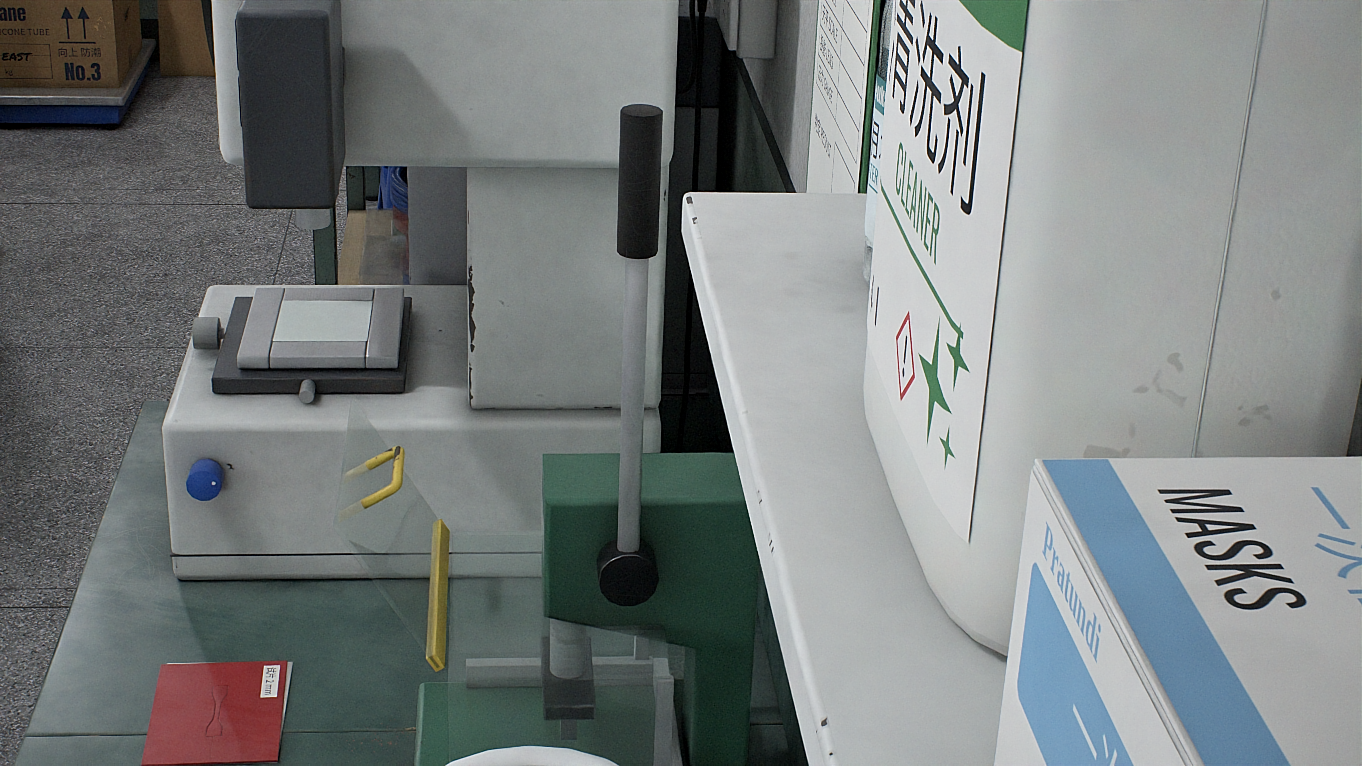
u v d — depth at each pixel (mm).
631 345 1391
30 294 4561
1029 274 475
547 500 1468
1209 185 458
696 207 814
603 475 1505
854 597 543
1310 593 386
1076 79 450
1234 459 436
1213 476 429
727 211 811
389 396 1913
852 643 522
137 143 5540
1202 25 442
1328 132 456
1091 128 453
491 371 1873
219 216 5053
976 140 488
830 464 613
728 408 671
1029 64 460
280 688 1758
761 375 670
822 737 485
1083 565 397
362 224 4465
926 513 545
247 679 1768
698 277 768
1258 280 469
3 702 3111
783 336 700
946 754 479
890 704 497
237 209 5103
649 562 1460
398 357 1939
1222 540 403
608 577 1462
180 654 1807
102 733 1694
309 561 1918
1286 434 488
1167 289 468
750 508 615
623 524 1451
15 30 5547
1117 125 451
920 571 557
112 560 1951
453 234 2248
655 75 1726
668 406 2310
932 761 476
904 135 568
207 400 1891
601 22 1702
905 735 485
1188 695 352
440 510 1907
